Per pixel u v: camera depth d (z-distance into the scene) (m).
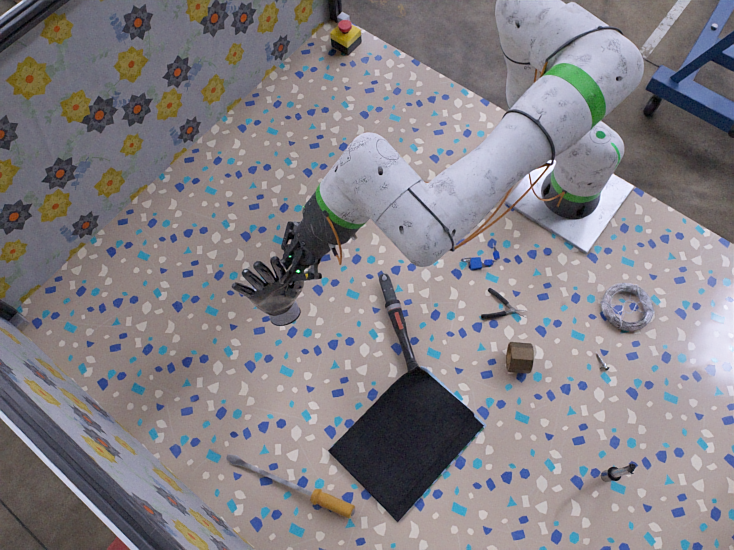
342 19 1.837
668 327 1.445
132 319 1.477
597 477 1.308
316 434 1.357
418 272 1.516
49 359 1.419
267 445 1.349
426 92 1.749
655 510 1.279
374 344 1.441
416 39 2.789
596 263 1.518
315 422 1.368
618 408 1.369
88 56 1.243
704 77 2.673
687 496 1.289
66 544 1.931
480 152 0.956
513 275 1.508
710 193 2.427
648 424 1.353
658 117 2.586
